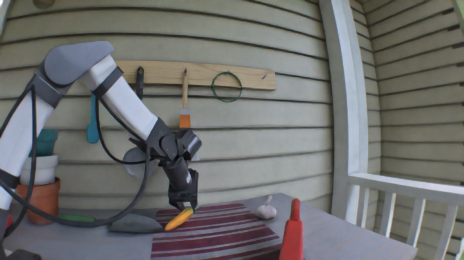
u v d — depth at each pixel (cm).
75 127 54.7
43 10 49.3
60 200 52.1
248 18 76.7
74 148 54.7
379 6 109.5
